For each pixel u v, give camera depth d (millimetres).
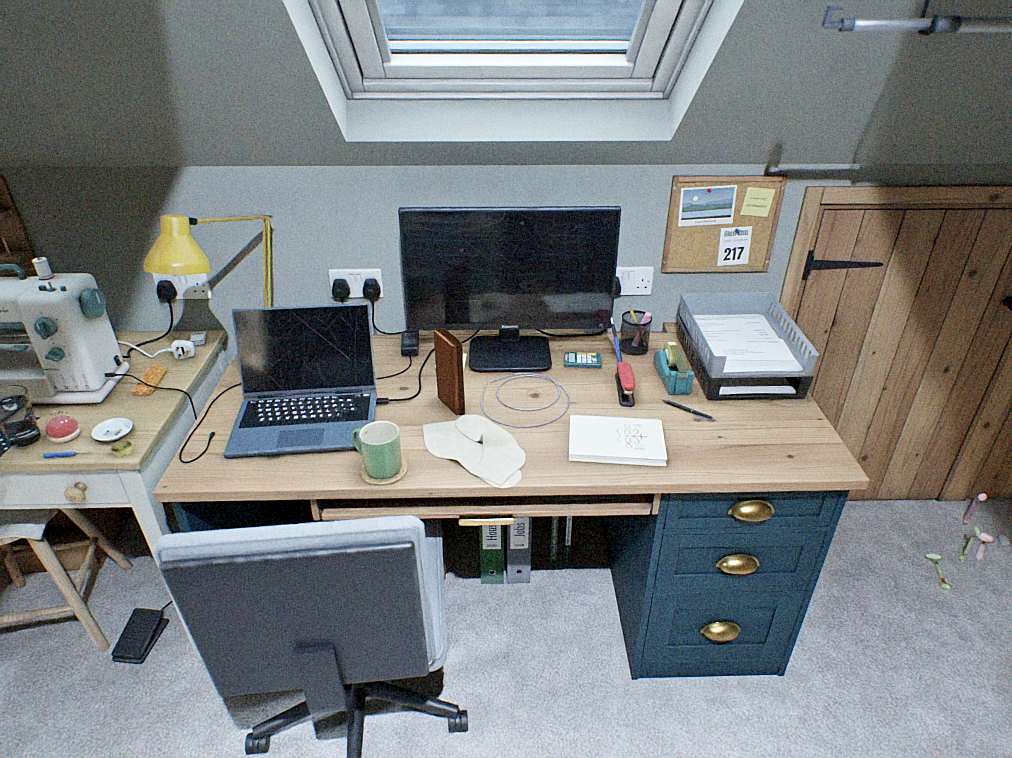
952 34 1282
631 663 1883
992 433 2323
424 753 1714
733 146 1711
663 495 1522
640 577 1751
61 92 1425
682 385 1715
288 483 1444
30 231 1851
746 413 1664
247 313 1630
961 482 2440
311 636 1232
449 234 1690
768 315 1938
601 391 1742
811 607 2092
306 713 1706
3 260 1822
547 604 2097
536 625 2033
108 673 1895
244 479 1454
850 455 1531
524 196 1840
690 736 1753
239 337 1642
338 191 1818
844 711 1812
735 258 1945
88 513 2309
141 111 1503
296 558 1100
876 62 1366
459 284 1756
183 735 1749
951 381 2204
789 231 1917
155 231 1861
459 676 1892
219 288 1957
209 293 1955
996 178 1853
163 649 1959
